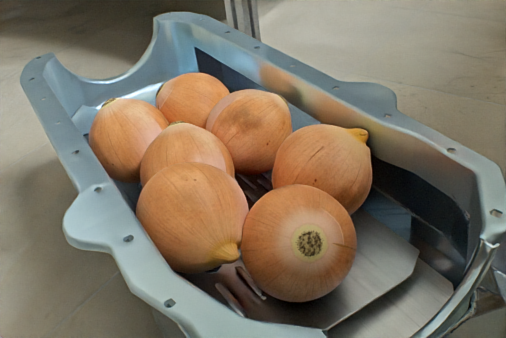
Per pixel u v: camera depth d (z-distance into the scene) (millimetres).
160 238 339
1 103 983
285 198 336
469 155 345
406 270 377
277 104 467
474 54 890
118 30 1230
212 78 519
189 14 657
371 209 551
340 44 990
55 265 591
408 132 378
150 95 689
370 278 376
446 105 763
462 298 287
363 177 390
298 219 322
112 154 459
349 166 382
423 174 383
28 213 680
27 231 649
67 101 633
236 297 380
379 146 406
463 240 385
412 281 388
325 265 322
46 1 1565
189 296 278
